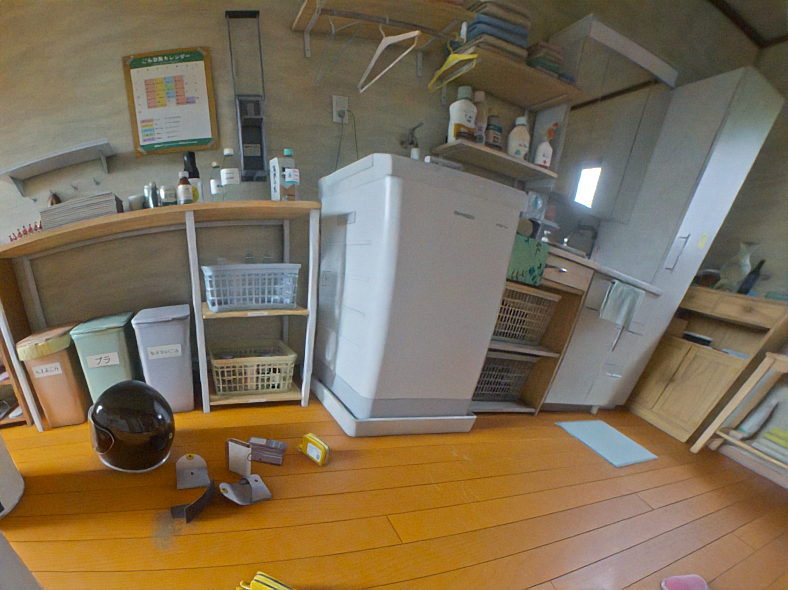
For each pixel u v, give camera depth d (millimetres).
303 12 434
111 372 1184
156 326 1066
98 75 657
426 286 701
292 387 1308
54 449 1193
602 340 758
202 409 1317
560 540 550
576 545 520
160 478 973
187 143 863
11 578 165
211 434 1148
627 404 1059
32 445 1246
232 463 944
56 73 632
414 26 363
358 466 917
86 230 879
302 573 652
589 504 608
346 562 655
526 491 714
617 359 794
